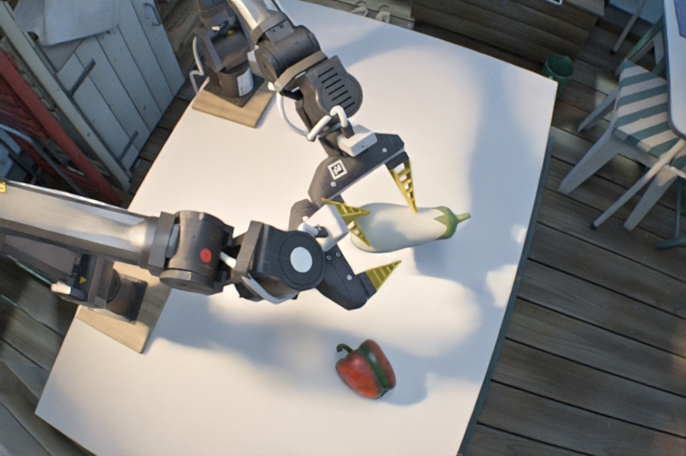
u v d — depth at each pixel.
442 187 0.889
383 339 0.788
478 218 0.867
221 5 0.751
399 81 0.977
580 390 1.487
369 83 0.974
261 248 0.446
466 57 1.006
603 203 1.746
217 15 0.763
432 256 0.840
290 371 0.768
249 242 0.444
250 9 0.591
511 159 0.913
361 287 0.579
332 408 0.746
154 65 1.615
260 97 0.945
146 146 1.824
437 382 0.761
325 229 0.513
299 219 0.592
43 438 0.903
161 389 0.751
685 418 1.425
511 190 0.888
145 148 1.821
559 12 1.647
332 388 0.758
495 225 0.862
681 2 1.222
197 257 0.459
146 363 0.766
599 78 1.978
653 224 1.714
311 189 0.658
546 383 1.500
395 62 0.996
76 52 1.203
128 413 0.733
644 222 1.717
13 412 0.900
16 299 1.586
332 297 0.571
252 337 0.787
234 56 0.832
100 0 1.153
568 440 1.424
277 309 0.805
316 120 0.614
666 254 1.667
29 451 0.802
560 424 1.446
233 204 0.874
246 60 0.876
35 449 0.832
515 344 1.552
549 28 1.741
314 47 0.611
